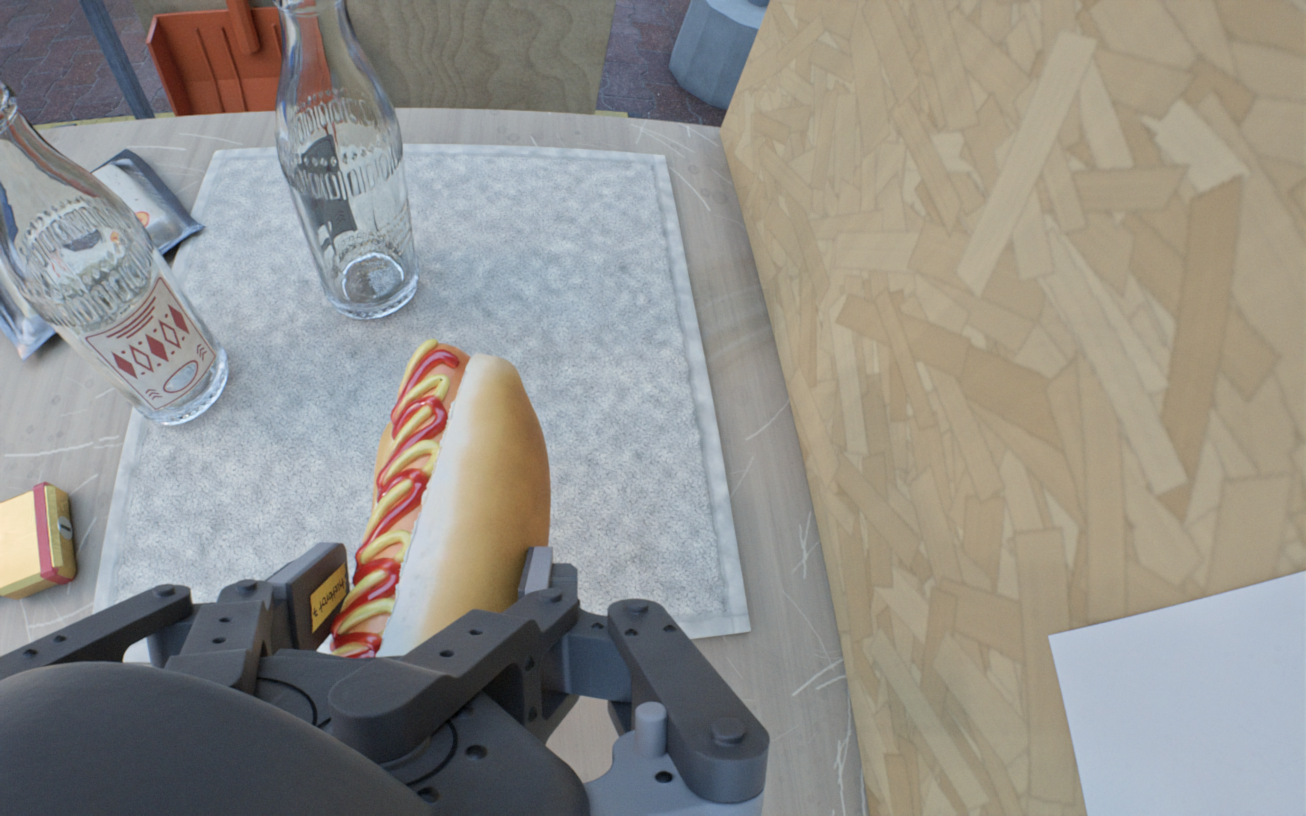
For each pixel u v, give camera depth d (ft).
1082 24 0.482
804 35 1.031
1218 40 0.358
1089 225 0.514
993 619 0.655
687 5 7.072
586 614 0.443
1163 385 0.449
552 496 0.988
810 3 0.997
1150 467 0.463
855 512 0.957
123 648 0.316
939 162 0.723
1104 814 0.476
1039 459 0.594
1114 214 0.484
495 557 0.528
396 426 0.607
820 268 1.044
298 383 0.970
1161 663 0.439
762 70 1.219
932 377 0.769
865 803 0.888
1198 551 0.415
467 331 1.081
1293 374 0.339
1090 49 0.479
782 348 1.203
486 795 0.223
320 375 0.985
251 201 1.102
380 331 1.044
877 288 0.882
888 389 0.866
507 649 0.328
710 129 1.494
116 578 0.768
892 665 0.848
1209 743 0.386
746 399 1.163
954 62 0.669
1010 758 0.608
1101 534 0.514
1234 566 0.383
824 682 0.963
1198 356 0.415
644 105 5.912
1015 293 0.619
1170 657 0.431
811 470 1.099
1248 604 0.368
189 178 1.111
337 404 0.971
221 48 2.982
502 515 0.548
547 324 1.123
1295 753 0.318
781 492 1.095
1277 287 0.346
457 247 1.155
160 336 0.723
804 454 1.124
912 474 0.814
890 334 0.856
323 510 0.894
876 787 0.866
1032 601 0.598
